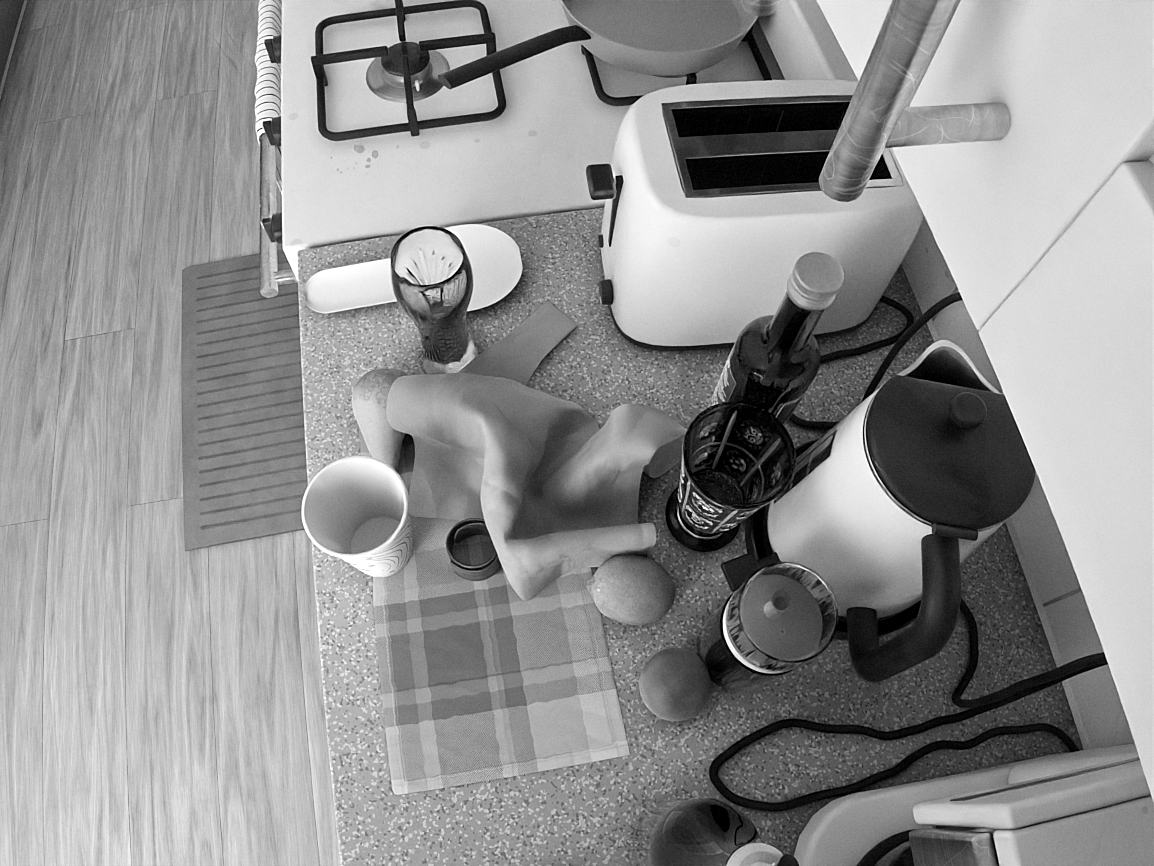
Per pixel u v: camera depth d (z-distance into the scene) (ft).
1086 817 1.070
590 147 2.916
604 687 2.127
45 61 7.190
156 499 5.422
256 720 4.859
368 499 2.177
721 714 2.107
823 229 2.045
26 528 5.303
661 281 2.202
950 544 1.607
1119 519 0.558
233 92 6.996
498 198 2.808
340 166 2.855
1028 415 0.651
